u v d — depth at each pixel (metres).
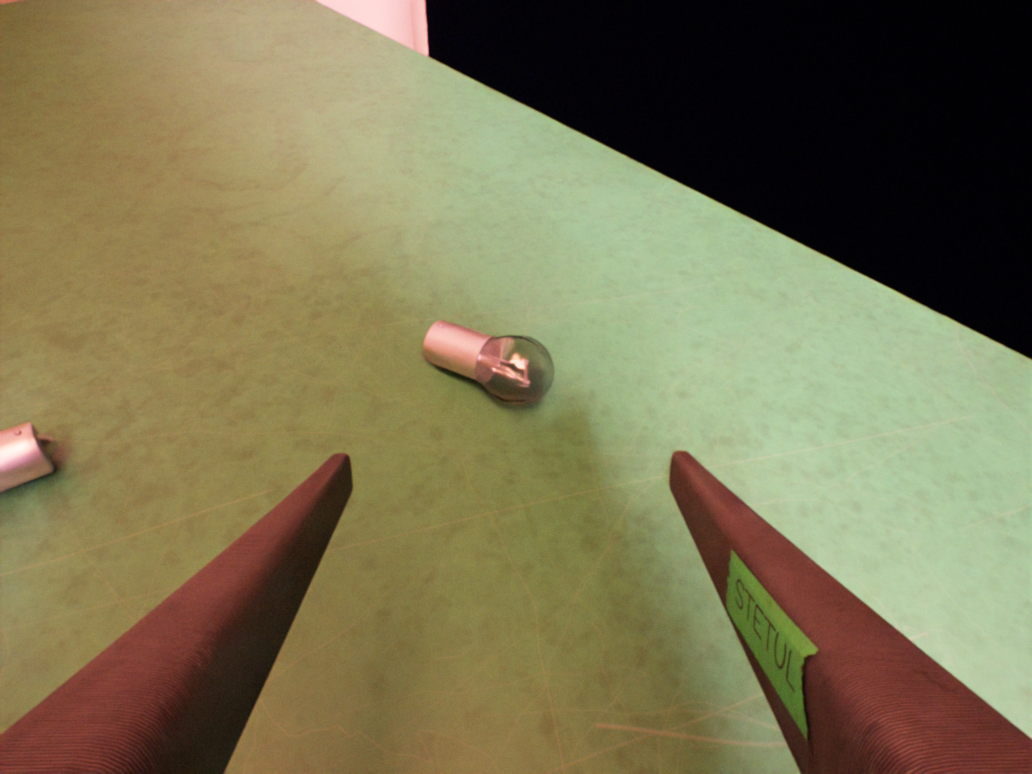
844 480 0.198
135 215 0.278
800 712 0.074
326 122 0.347
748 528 0.100
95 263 0.253
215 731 0.072
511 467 0.195
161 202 0.286
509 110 0.370
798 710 0.074
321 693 0.148
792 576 0.086
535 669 0.154
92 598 0.161
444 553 0.174
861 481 0.198
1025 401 0.226
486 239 0.279
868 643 0.072
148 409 0.204
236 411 0.205
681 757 0.143
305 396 0.211
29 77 0.367
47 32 0.415
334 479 0.122
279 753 0.139
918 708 0.062
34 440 0.175
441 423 0.206
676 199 0.310
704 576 0.173
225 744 0.075
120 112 0.343
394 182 0.308
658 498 0.190
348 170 0.313
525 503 0.187
